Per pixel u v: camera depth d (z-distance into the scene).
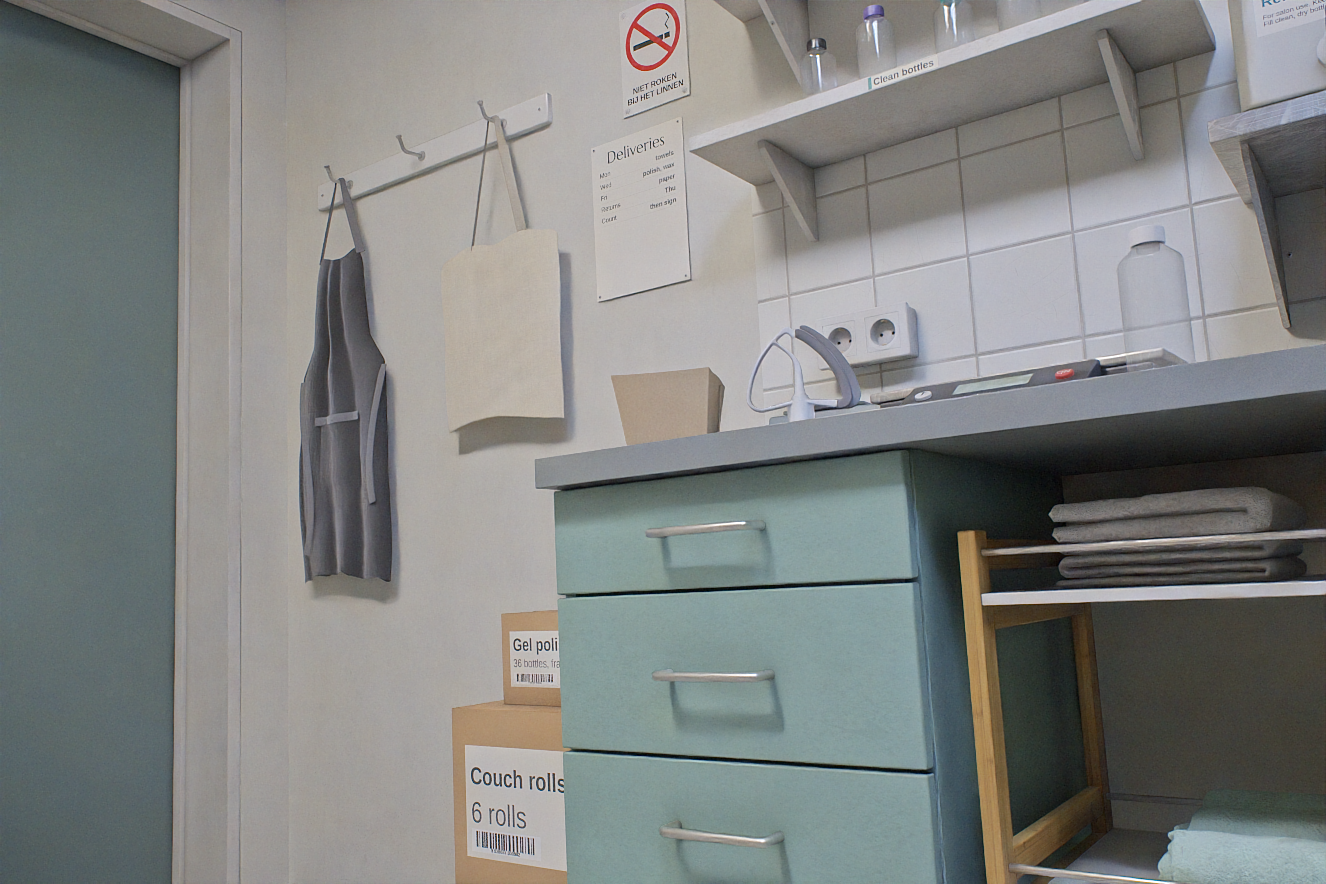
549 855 1.518
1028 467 1.330
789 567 1.113
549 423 2.052
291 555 2.492
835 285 1.705
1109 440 1.083
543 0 2.149
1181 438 1.097
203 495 2.452
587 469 1.245
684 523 1.195
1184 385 0.879
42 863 2.178
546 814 1.527
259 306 2.514
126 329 2.449
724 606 1.156
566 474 1.264
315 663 2.410
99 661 2.315
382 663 2.278
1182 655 1.381
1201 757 1.359
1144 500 1.033
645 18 1.983
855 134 1.612
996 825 1.010
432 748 2.170
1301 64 1.113
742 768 1.127
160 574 2.447
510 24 2.199
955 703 1.080
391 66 2.414
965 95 1.499
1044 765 1.282
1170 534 1.015
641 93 1.975
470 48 2.265
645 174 1.954
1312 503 1.310
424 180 2.319
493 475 2.129
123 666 2.355
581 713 1.260
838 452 1.072
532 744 1.553
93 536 2.335
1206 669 1.363
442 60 2.314
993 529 1.233
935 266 1.609
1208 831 1.056
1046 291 1.509
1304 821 1.023
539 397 1.997
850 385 1.263
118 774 2.320
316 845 2.359
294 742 2.432
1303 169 1.253
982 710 1.026
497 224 2.177
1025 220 1.534
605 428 1.970
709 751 1.153
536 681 1.634
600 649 1.250
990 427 0.971
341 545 2.298
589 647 1.260
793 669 1.101
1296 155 1.208
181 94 2.620
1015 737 1.212
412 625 2.233
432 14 2.345
